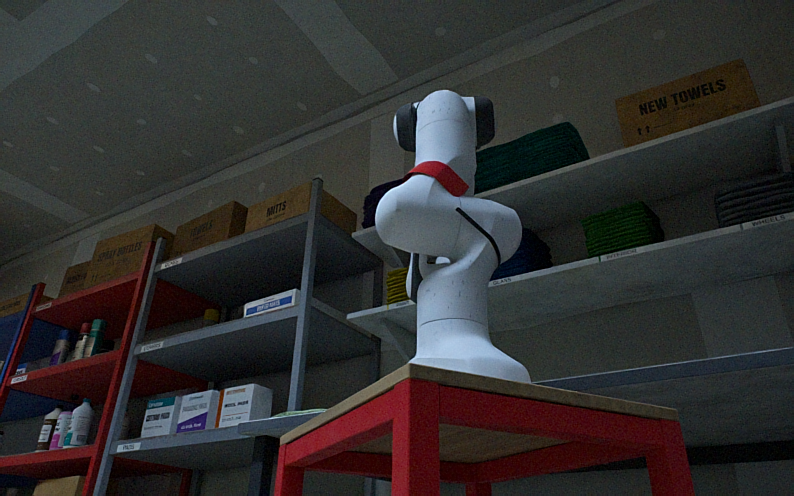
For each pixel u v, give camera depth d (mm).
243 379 2583
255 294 2677
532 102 2366
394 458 557
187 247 2527
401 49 2591
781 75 1857
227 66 2700
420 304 893
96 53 2646
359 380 2240
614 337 1789
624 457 761
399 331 2044
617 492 1606
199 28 2511
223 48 2606
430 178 959
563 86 2315
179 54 2642
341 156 2879
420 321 879
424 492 526
